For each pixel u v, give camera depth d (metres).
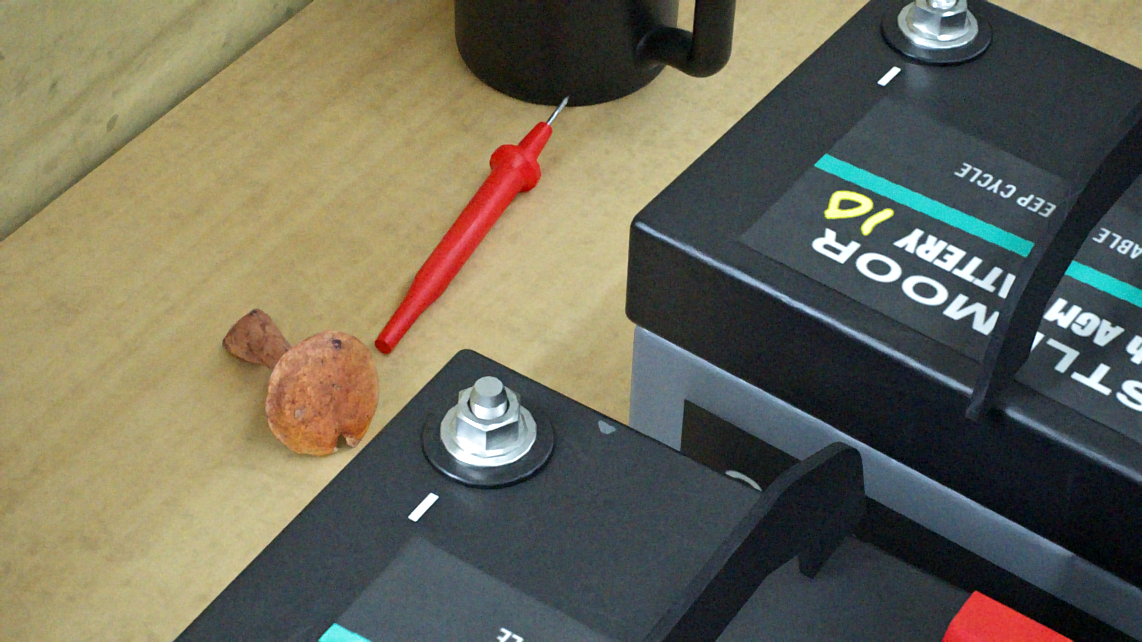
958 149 0.625
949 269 0.594
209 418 0.780
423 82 0.899
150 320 0.810
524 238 0.843
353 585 0.521
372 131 0.879
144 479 0.762
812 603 0.522
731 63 0.912
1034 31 0.661
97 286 0.821
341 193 0.856
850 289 0.588
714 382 0.621
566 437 0.553
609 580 0.524
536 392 0.562
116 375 0.792
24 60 0.811
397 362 0.800
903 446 0.590
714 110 0.893
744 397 0.618
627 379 0.797
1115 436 0.558
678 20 0.929
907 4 0.665
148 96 0.878
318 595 0.519
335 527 0.533
